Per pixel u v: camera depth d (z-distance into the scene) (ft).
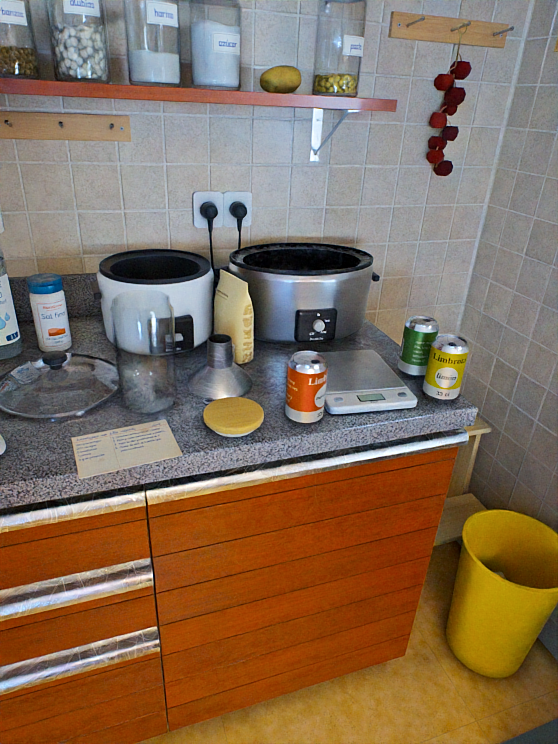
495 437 5.143
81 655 3.059
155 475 2.567
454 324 5.424
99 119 3.499
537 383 4.563
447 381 3.043
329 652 3.939
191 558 3.004
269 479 2.828
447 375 3.024
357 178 4.337
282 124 3.942
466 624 4.433
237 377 3.129
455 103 4.035
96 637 3.049
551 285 4.295
